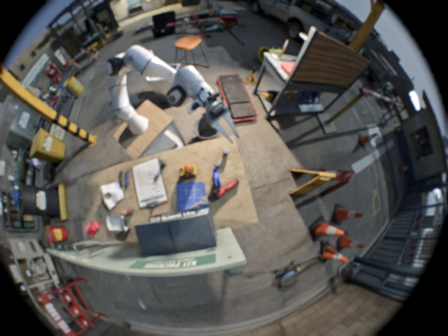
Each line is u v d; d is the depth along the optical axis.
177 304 1.212
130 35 2.983
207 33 2.622
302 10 1.560
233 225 0.797
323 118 1.881
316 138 1.816
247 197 0.839
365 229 1.380
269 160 1.726
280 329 0.835
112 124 1.891
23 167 1.211
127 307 1.098
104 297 1.093
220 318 1.138
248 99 1.846
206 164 0.891
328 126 1.843
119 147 1.782
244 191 0.848
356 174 1.662
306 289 1.213
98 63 2.566
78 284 1.063
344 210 1.375
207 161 0.896
